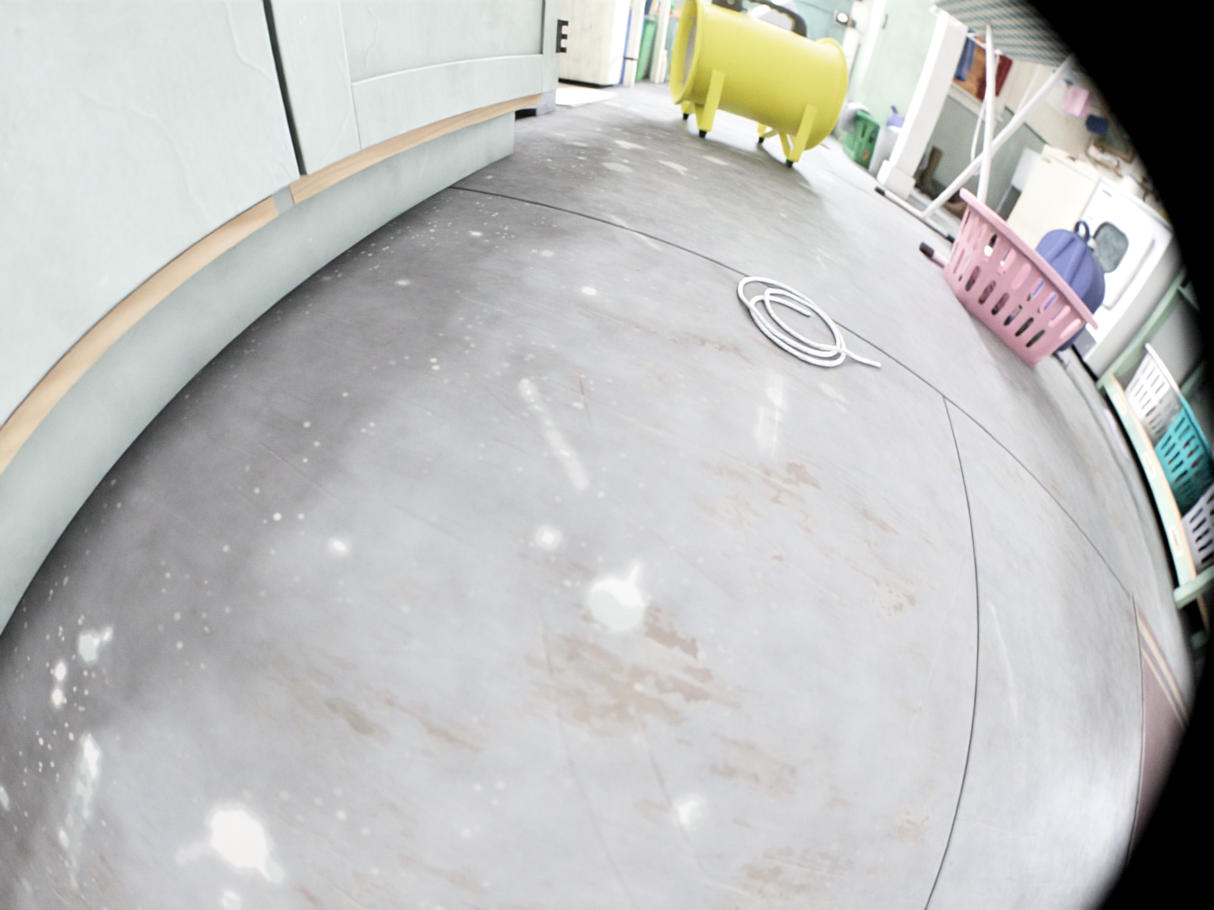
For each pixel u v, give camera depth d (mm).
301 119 208
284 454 274
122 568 231
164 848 148
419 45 242
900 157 834
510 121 519
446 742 190
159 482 265
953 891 92
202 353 314
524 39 335
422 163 426
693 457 269
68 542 240
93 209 132
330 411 291
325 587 229
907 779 150
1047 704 136
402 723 194
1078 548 206
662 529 244
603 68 1052
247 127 181
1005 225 280
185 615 218
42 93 68
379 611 223
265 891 144
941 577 215
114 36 76
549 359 313
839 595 217
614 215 452
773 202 555
